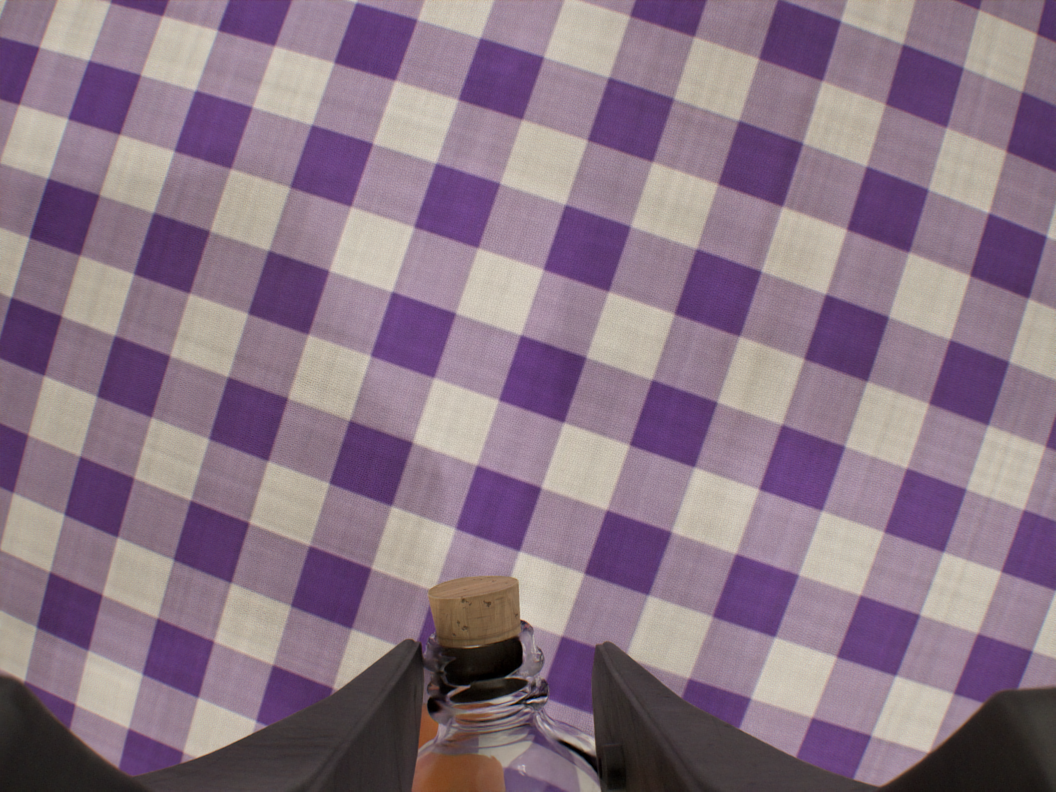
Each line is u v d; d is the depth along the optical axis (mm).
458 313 204
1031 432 197
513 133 202
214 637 210
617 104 200
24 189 210
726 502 201
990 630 198
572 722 205
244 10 205
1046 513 197
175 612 210
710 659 203
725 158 199
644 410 202
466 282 204
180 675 211
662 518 202
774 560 201
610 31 200
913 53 196
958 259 197
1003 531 198
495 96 202
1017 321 196
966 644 199
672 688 203
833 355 199
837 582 200
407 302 205
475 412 204
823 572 201
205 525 209
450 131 203
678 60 199
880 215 198
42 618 213
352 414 206
